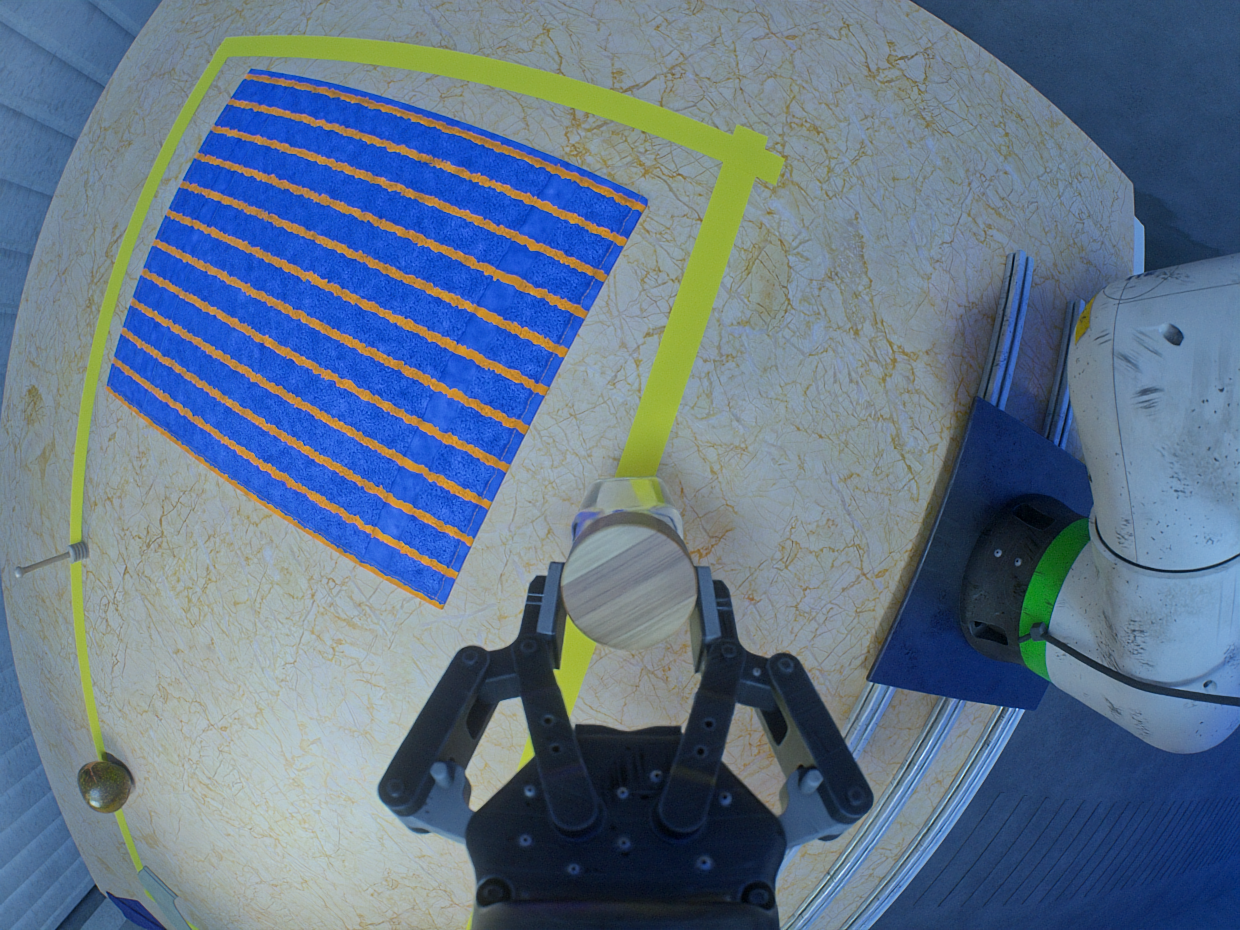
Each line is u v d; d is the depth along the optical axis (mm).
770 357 358
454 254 331
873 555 379
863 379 365
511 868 94
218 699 348
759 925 74
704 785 109
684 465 361
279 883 371
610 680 371
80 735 333
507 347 340
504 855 97
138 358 311
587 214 335
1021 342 375
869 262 358
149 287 306
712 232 347
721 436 361
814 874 412
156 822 352
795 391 362
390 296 330
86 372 307
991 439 351
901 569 382
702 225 346
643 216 342
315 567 346
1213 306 104
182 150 298
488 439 345
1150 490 153
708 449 361
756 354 357
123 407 317
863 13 336
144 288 305
